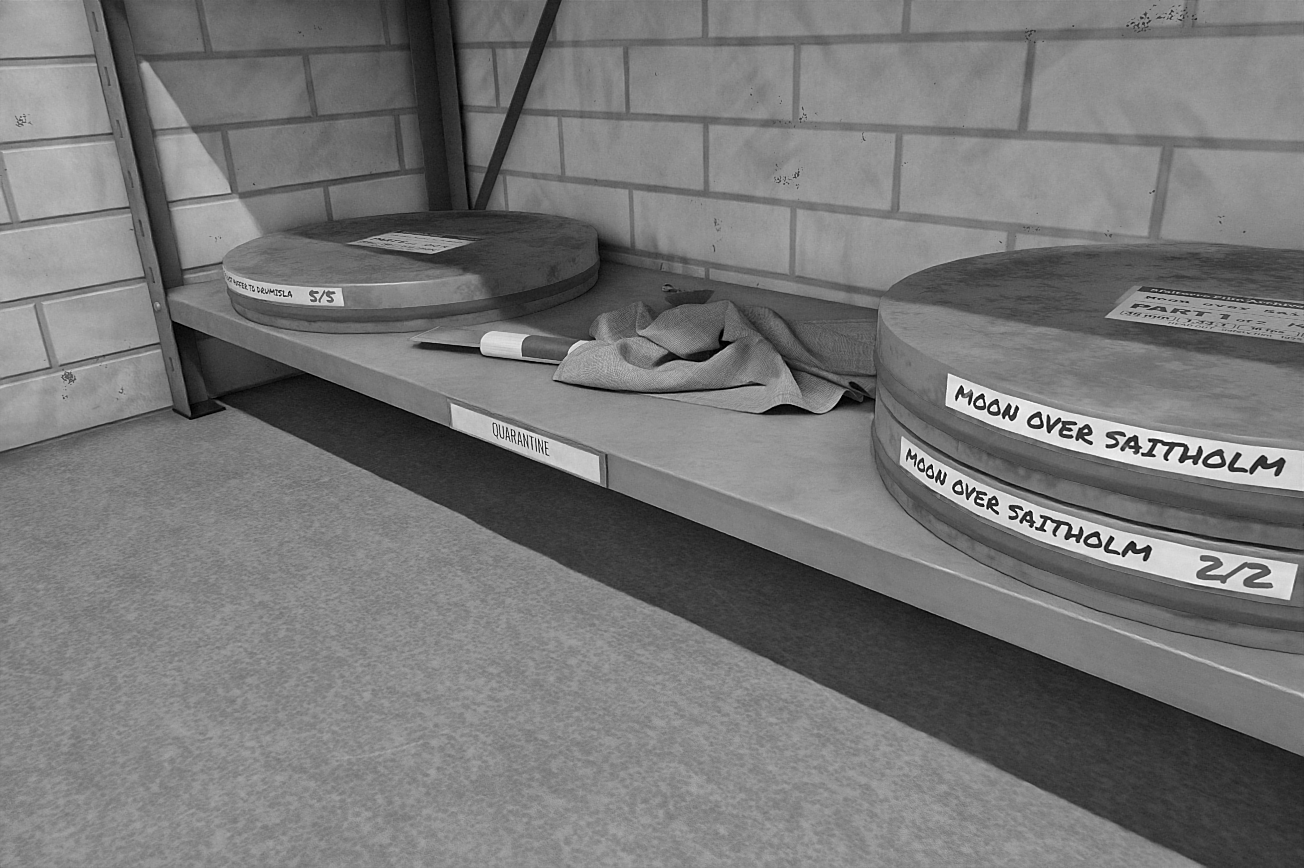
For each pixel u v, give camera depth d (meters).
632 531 0.854
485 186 1.305
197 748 0.611
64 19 1.004
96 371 1.102
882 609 0.730
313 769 0.590
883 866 0.510
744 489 0.595
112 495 0.955
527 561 0.811
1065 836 0.525
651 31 1.062
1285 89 0.699
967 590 0.497
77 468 1.018
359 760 0.596
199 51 1.101
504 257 0.995
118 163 1.069
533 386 0.778
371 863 0.522
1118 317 0.559
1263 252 0.688
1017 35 0.810
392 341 0.903
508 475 0.969
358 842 0.536
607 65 1.119
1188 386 0.456
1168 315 0.560
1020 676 0.651
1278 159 0.714
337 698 0.652
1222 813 0.537
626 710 0.631
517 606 0.749
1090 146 0.796
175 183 1.115
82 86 1.028
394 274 0.933
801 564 0.793
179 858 0.530
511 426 0.716
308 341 0.911
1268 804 0.542
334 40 1.207
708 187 1.071
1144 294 0.602
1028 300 0.600
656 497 0.636
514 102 1.217
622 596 0.757
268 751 0.606
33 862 0.531
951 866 0.508
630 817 0.546
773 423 0.691
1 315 1.024
